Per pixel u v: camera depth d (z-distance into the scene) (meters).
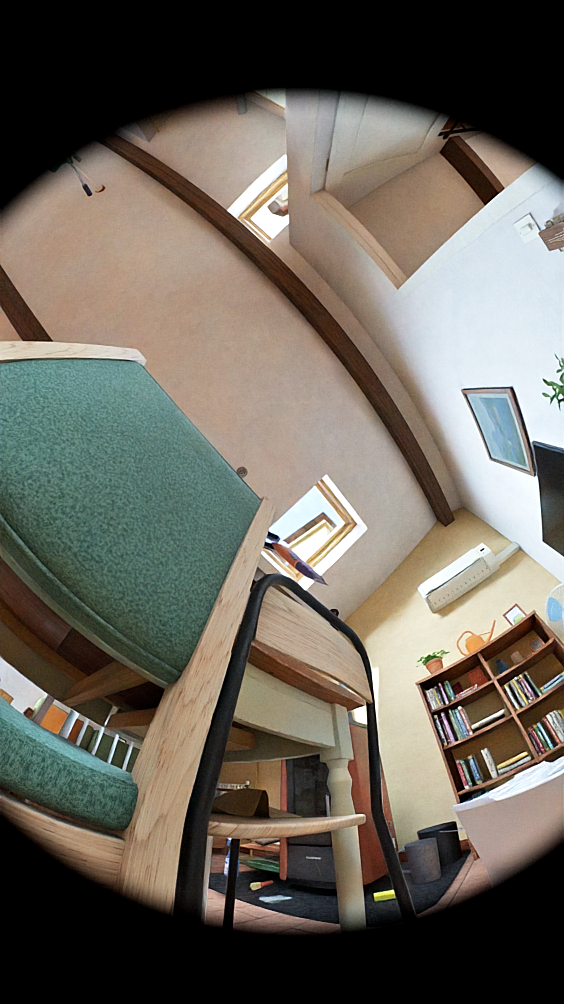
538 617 1.079
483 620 1.598
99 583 0.147
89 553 0.150
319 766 1.107
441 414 1.827
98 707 0.493
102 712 0.492
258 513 0.408
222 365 1.810
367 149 0.462
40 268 0.951
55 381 0.171
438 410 1.828
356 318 1.842
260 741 0.532
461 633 1.662
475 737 0.898
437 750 1.076
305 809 0.816
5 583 0.314
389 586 2.651
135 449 0.247
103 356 0.253
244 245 1.422
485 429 1.352
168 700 0.146
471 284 0.657
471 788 0.637
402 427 2.194
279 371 1.962
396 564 2.779
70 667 0.432
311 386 2.074
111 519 0.181
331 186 0.726
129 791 0.074
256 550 0.344
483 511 2.190
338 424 2.223
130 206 1.052
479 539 2.198
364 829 0.568
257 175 1.037
